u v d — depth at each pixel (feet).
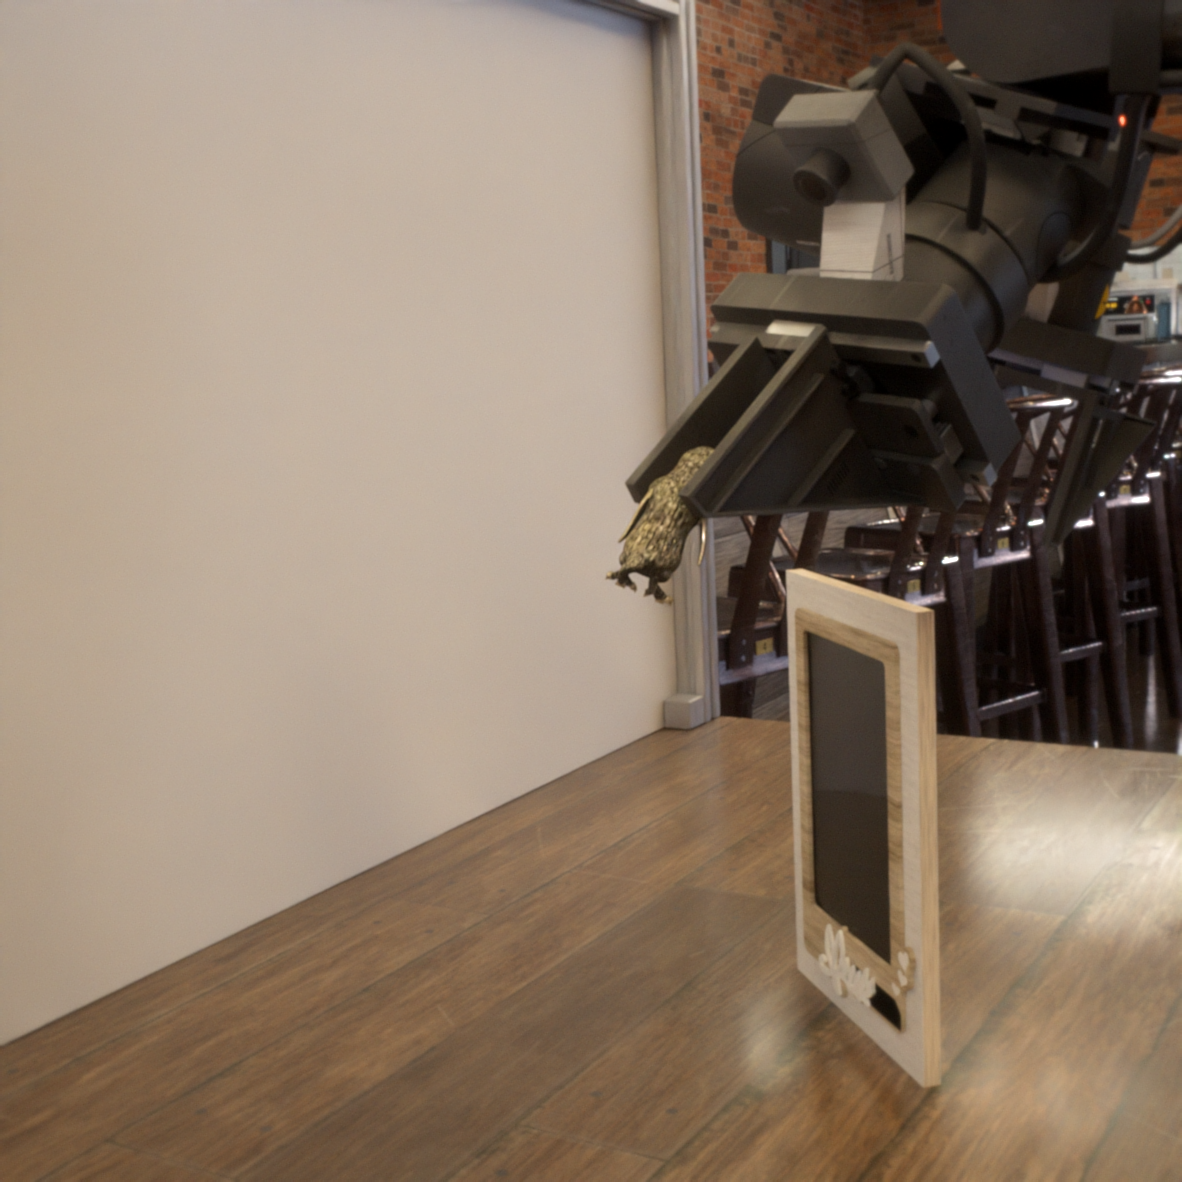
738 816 3.905
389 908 3.370
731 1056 2.597
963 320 1.733
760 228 2.119
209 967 3.088
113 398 2.932
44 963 2.842
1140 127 1.825
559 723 4.323
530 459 4.151
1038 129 2.634
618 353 4.526
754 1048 2.622
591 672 4.460
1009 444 1.830
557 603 4.291
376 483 3.604
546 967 3.008
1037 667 12.354
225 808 3.223
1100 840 3.594
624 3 4.351
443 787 3.870
